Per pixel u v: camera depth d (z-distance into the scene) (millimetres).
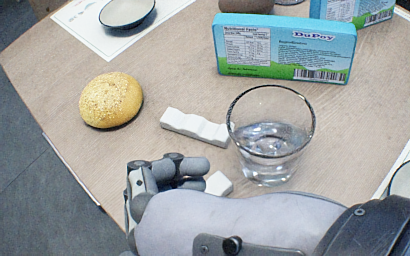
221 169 342
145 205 135
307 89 389
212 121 376
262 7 433
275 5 486
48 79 449
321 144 346
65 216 1117
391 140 338
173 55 443
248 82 403
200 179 200
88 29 503
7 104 1483
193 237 119
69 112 407
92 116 367
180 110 389
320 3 377
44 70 462
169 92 407
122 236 1062
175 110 372
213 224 118
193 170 190
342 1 388
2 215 1130
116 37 480
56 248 1046
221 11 450
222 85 404
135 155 361
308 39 345
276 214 111
